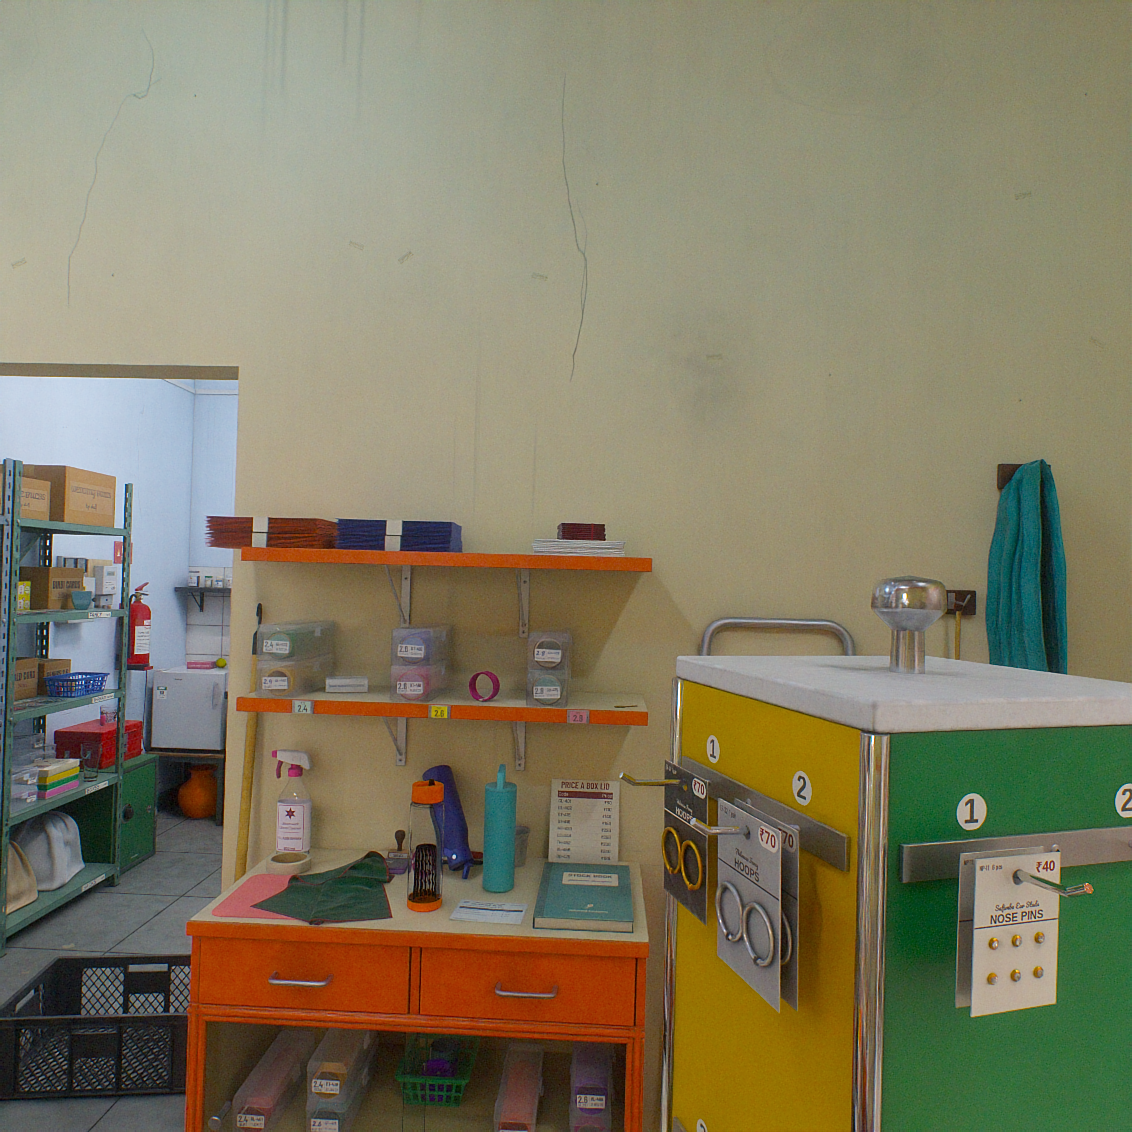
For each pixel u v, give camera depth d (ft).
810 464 6.675
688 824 1.962
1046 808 1.559
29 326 6.989
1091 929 1.591
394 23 6.881
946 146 6.660
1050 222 6.614
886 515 6.641
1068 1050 1.573
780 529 6.679
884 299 6.666
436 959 5.266
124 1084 8.087
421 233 6.846
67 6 7.013
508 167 6.821
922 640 1.922
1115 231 6.590
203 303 6.923
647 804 6.697
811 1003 1.596
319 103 6.901
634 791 6.703
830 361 6.679
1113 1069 1.607
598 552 5.841
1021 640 6.328
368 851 6.756
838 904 1.525
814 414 6.679
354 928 5.287
